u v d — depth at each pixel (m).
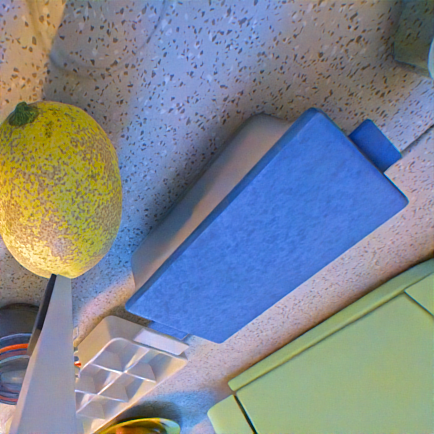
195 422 0.534
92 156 0.149
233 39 0.173
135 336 0.303
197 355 0.390
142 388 0.385
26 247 0.172
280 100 0.197
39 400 0.074
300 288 0.322
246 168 0.226
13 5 0.155
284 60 0.182
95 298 0.302
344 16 0.171
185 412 0.502
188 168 0.221
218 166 0.222
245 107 0.197
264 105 0.198
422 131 0.220
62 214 0.155
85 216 0.158
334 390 0.331
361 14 0.171
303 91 0.194
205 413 0.512
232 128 0.205
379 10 0.170
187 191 0.234
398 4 0.169
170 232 0.258
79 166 0.147
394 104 0.205
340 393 0.326
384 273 0.319
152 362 0.379
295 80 0.190
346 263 0.303
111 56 0.173
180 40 0.171
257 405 0.390
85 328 0.332
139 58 0.174
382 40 0.180
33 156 0.145
